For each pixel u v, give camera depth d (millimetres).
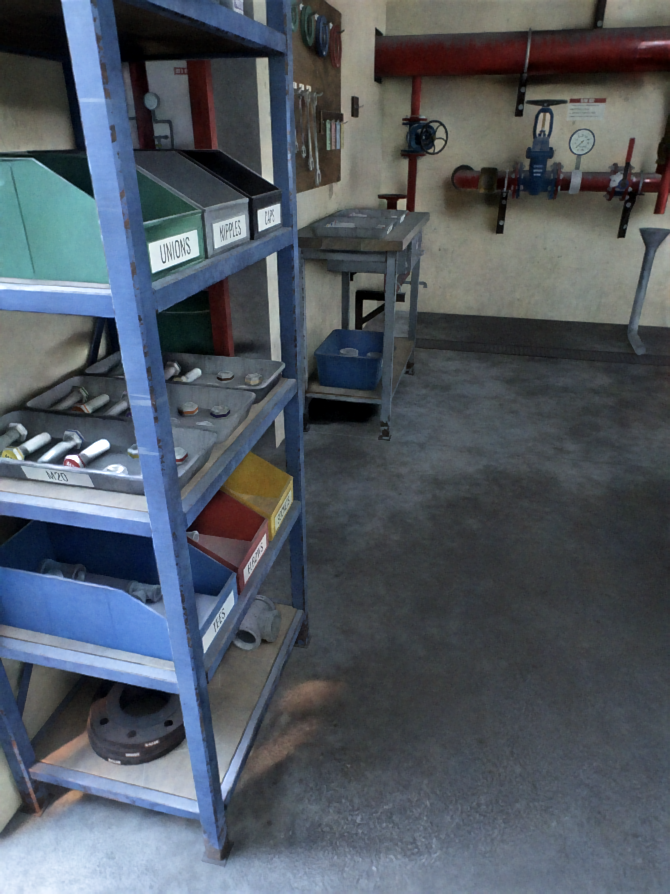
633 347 3798
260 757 1327
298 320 1230
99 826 1195
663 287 4203
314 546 2008
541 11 3687
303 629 1587
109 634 983
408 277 4583
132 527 814
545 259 4301
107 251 635
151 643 966
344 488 2338
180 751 1197
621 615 1719
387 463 2516
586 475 2427
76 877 1113
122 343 681
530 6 3689
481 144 4077
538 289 4402
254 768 1304
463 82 3944
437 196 4285
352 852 1151
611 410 3000
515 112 3908
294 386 1252
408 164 4024
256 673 1370
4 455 913
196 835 1179
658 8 3553
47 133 1105
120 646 990
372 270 2823
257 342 2427
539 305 4450
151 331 684
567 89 3830
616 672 1537
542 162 3782
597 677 1523
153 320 686
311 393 2702
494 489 2331
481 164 4130
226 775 1151
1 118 1000
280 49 974
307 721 1409
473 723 1404
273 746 1351
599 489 2331
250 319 2389
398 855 1146
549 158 3759
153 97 4110
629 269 4203
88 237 679
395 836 1178
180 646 888
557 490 2324
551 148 3735
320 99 2646
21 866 1129
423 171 4235
